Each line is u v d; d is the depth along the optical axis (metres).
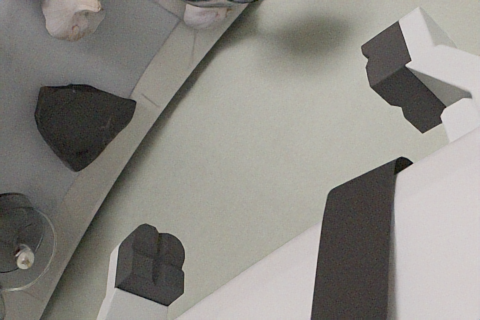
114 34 0.460
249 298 0.084
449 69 0.086
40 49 0.411
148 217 0.545
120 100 0.496
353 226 0.073
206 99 0.565
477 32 0.461
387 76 0.096
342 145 0.475
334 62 0.510
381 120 0.468
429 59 0.090
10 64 0.398
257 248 0.478
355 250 0.071
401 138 0.456
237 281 0.088
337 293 0.070
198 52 0.557
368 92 0.483
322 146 0.483
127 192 0.572
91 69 0.462
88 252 0.573
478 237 0.063
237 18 0.596
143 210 0.551
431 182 0.069
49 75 0.429
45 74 0.426
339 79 0.500
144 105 0.539
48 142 0.452
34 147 0.454
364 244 0.070
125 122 0.511
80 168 0.482
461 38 0.465
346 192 0.078
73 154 0.468
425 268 0.066
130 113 0.513
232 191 0.508
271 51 0.550
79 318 0.549
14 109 0.419
